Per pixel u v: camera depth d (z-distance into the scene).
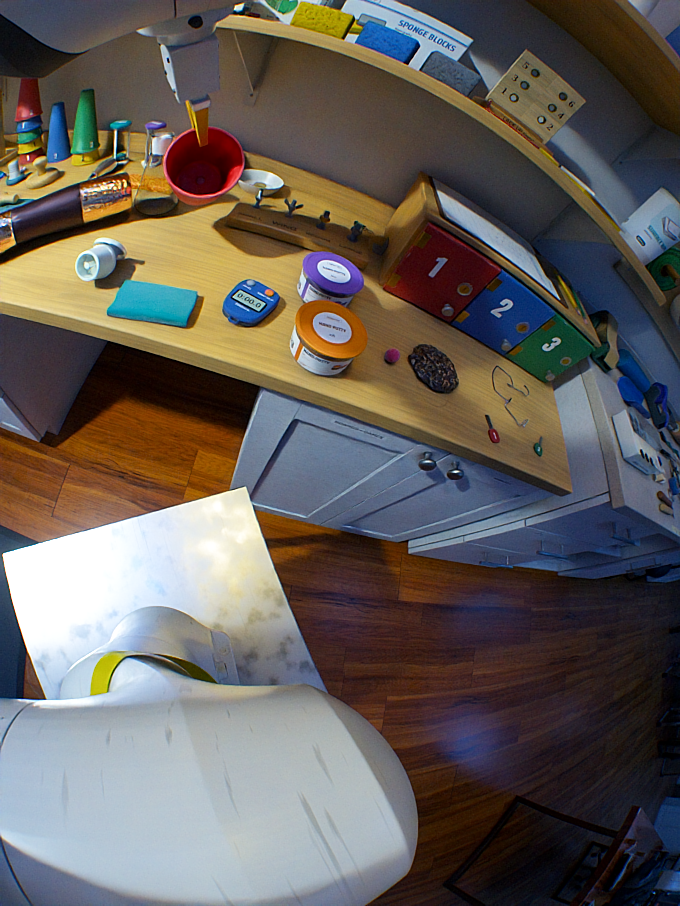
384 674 1.073
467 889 0.679
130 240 0.368
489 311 0.532
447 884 0.668
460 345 0.573
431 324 0.558
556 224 0.541
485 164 0.473
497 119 0.246
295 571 1.093
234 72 0.323
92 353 0.977
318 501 0.865
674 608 2.502
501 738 1.136
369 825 0.052
